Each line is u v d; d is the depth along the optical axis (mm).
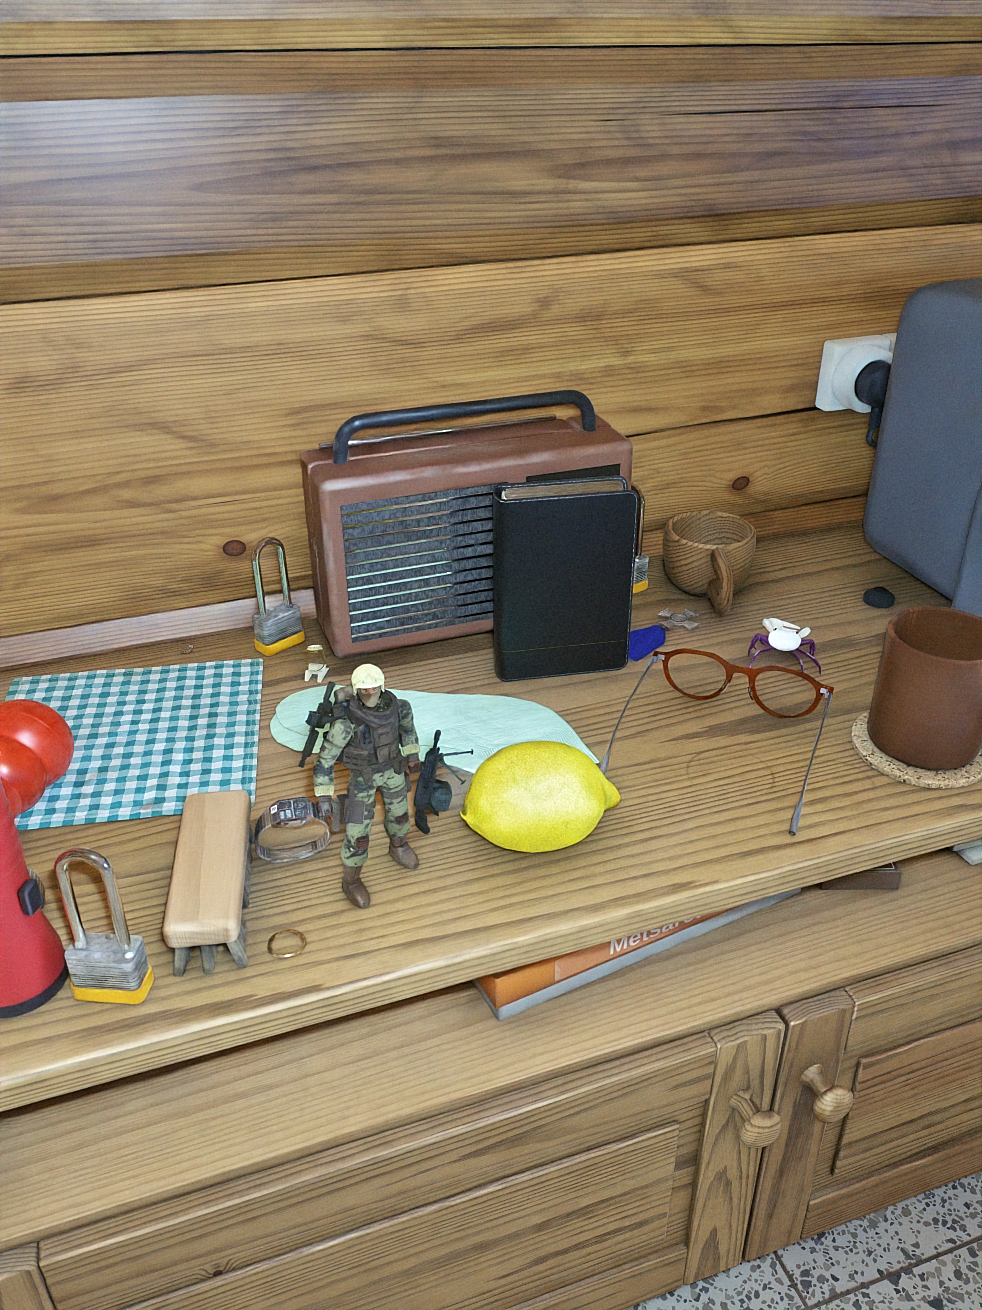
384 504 873
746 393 1058
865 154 980
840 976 854
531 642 895
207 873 648
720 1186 905
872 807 765
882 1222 1085
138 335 843
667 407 1035
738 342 1027
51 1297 689
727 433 1073
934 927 899
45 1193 702
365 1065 785
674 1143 853
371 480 862
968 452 885
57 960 621
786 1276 1040
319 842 729
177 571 947
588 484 862
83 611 936
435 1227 797
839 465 1140
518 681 911
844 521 1179
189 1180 709
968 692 753
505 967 665
